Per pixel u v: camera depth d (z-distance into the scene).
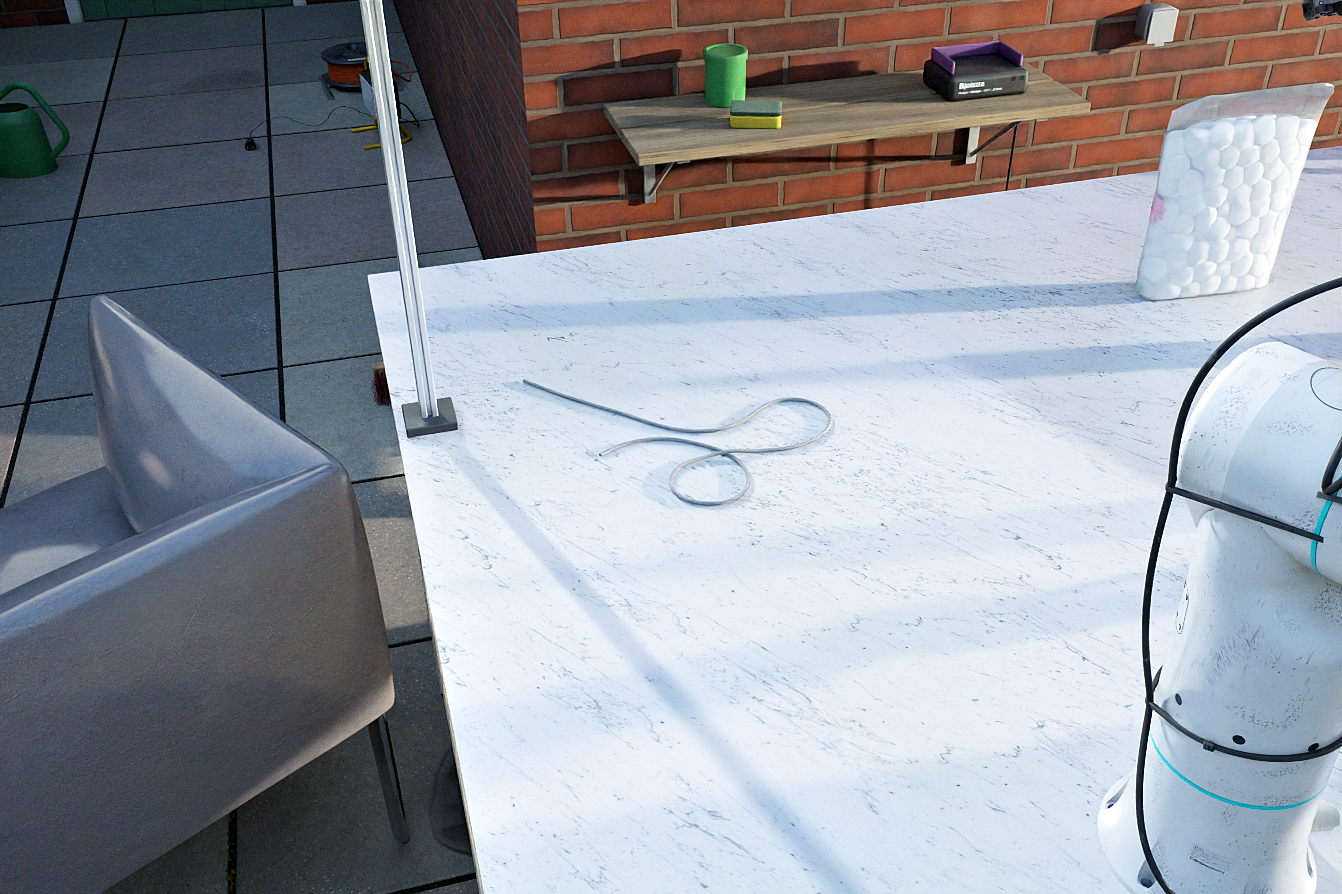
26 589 1.445
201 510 1.559
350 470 2.873
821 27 2.566
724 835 1.032
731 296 1.797
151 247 3.839
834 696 1.157
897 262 1.879
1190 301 1.770
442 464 1.465
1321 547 0.770
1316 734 0.861
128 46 5.463
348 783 2.131
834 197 2.781
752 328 1.720
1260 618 0.828
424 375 1.499
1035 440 1.493
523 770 1.090
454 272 1.867
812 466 1.454
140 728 1.541
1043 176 2.898
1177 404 1.554
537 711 1.146
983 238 1.943
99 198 4.143
